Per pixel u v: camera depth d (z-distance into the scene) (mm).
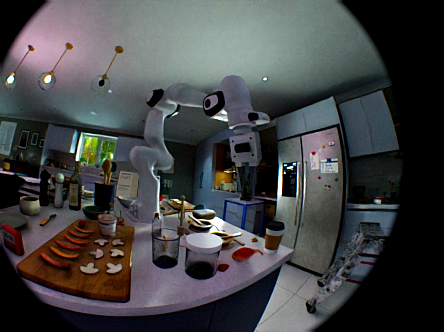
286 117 1691
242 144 376
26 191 396
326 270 631
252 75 1402
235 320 205
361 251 285
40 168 2214
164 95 654
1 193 180
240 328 206
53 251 144
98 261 195
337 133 898
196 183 4463
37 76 1020
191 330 154
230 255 341
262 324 394
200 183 4188
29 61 691
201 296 170
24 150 2286
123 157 3623
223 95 391
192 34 943
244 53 1093
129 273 191
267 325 372
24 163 2048
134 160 589
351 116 895
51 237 207
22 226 162
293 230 1210
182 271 255
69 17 483
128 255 258
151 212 600
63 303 66
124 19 710
